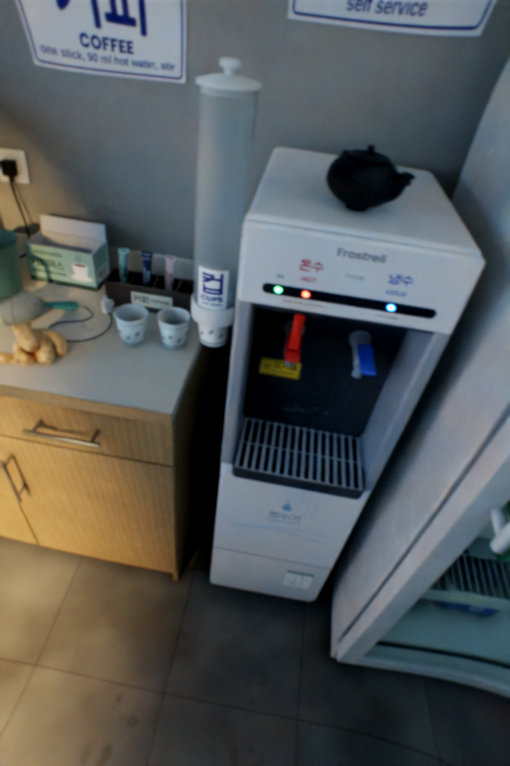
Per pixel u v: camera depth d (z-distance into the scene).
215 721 1.218
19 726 1.182
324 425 1.073
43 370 0.946
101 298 1.168
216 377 1.548
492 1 0.822
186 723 1.208
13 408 0.983
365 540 1.224
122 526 1.268
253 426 1.063
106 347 1.024
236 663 1.340
